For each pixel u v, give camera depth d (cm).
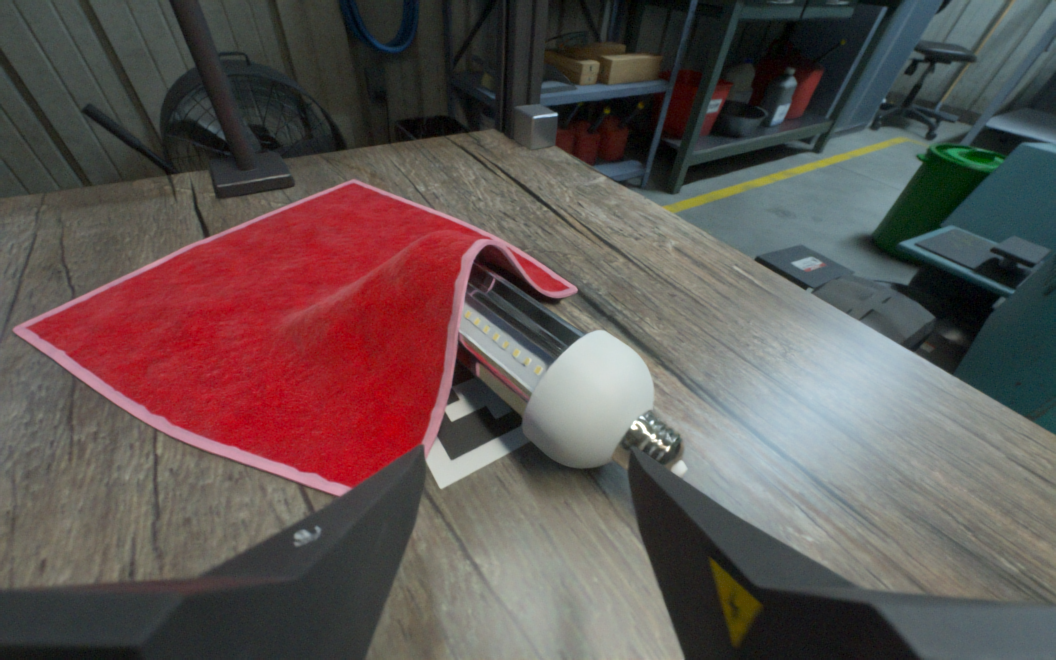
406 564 16.3
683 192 213.5
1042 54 306.2
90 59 116.8
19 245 29.2
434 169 42.9
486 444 20.3
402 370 20.9
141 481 17.9
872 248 184.3
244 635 5.6
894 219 176.0
